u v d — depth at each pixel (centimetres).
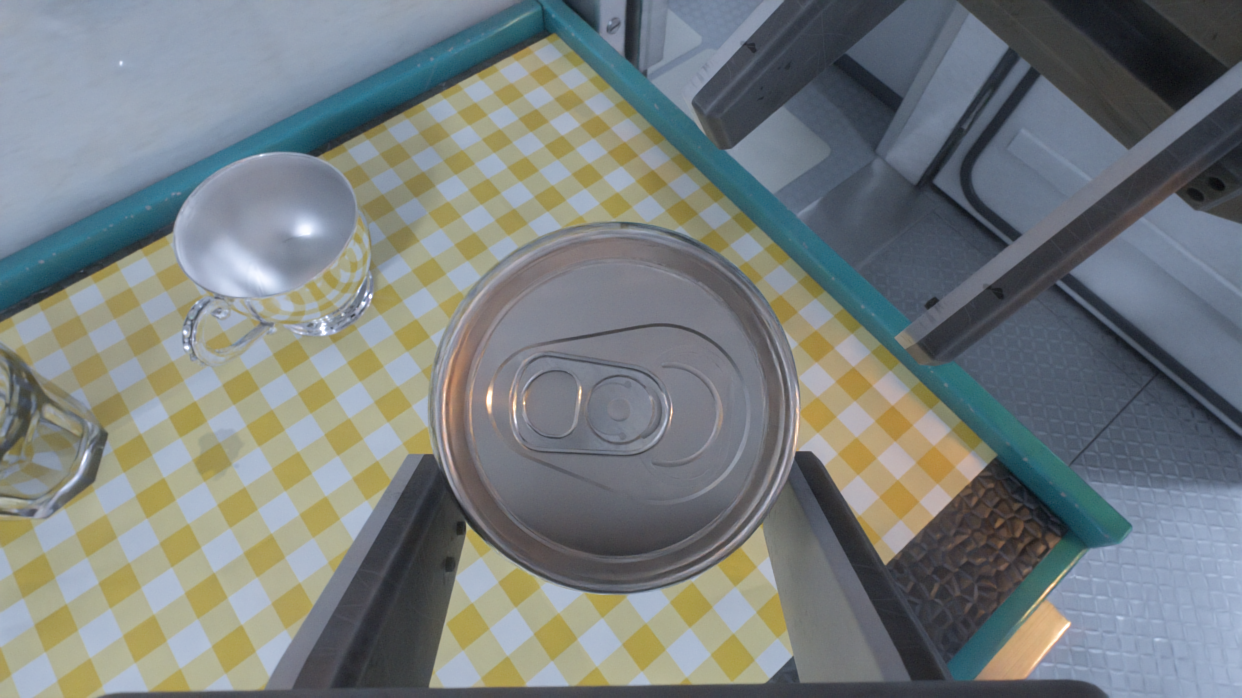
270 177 31.7
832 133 170.6
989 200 153.0
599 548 9.8
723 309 10.0
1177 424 139.4
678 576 9.5
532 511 9.8
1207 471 135.2
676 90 175.0
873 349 34.6
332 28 36.5
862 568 8.9
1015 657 32.1
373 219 37.1
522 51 42.9
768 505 9.5
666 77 176.9
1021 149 138.2
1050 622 32.8
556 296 9.9
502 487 9.8
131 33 30.4
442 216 37.3
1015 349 145.7
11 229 33.4
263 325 30.7
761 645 28.4
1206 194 10.7
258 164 30.8
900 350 33.7
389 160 38.9
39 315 33.9
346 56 38.3
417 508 10.2
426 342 34.0
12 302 34.4
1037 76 127.1
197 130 35.8
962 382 32.3
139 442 31.3
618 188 38.5
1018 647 32.3
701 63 179.5
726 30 185.5
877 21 13.4
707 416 10.0
